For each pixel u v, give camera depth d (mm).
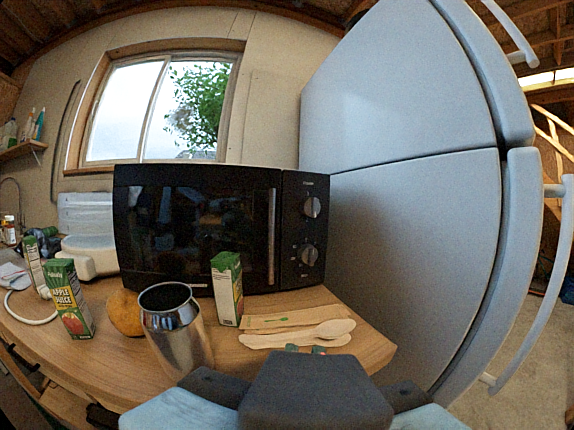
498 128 91
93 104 393
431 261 190
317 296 320
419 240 215
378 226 303
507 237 87
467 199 142
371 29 245
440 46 121
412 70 190
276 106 704
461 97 125
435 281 177
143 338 126
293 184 319
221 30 561
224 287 203
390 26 193
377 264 297
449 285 153
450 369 101
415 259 218
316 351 94
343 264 404
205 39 560
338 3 650
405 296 223
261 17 630
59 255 110
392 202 272
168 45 510
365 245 335
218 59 706
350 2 617
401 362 185
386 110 268
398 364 189
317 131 552
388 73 243
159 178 228
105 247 213
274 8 650
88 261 164
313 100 578
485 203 117
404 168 245
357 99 346
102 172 425
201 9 477
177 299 142
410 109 216
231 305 205
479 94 97
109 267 212
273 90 693
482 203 121
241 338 177
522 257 60
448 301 148
